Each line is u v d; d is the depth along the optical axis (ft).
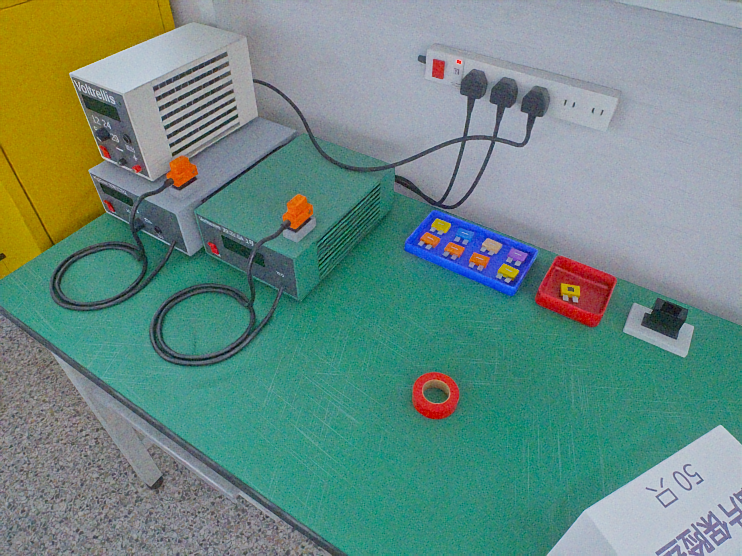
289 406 2.220
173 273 2.774
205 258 2.860
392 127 3.246
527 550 1.822
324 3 2.969
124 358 2.381
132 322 2.532
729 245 2.541
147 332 2.490
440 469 2.031
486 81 2.599
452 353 2.429
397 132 3.249
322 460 2.051
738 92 2.137
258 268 2.631
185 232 2.719
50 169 3.246
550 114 2.545
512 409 2.223
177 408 2.203
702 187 2.449
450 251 2.872
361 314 2.590
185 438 2.107
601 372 2.362
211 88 2.854
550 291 2.706
